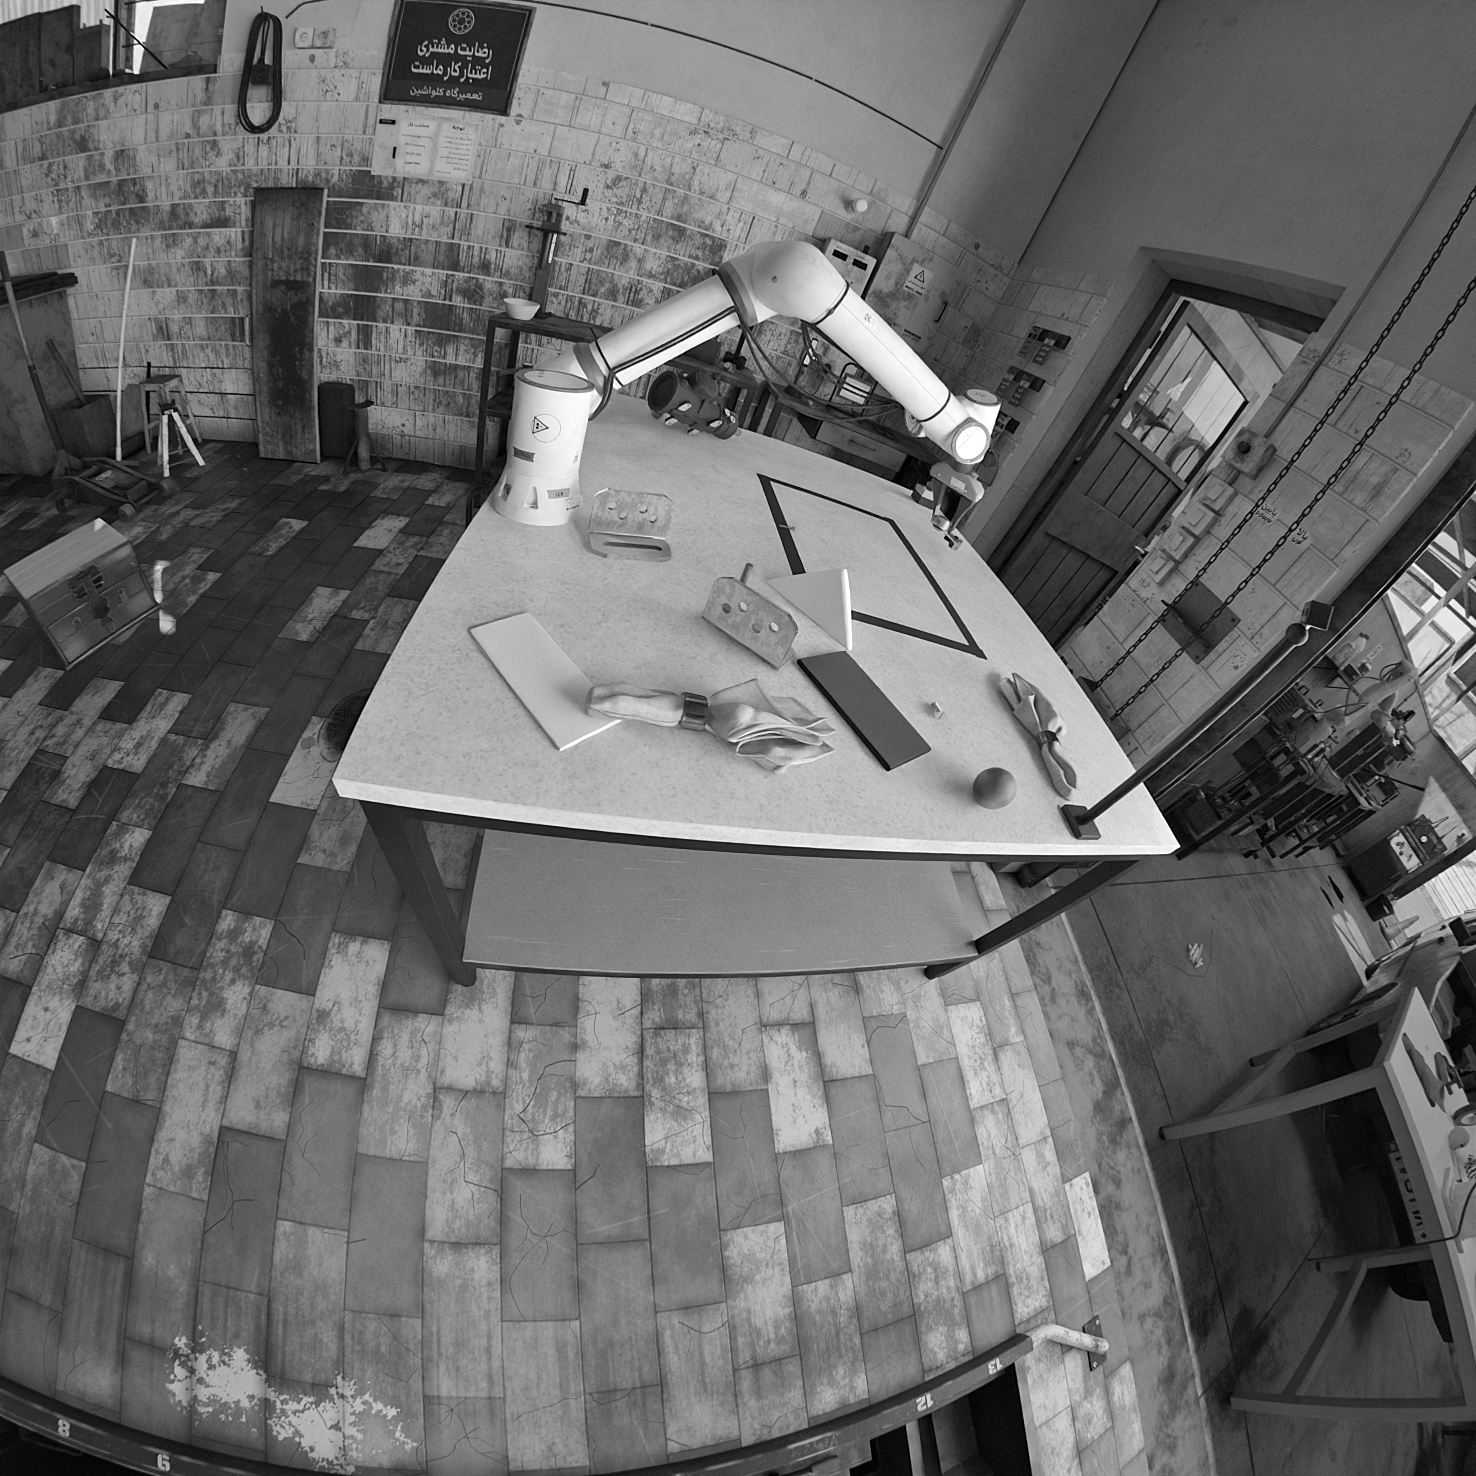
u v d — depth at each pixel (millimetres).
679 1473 402
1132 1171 1057
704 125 1308
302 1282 453
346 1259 516
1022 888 1713
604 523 740
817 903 1133
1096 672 1422
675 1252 729
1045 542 2162
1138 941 1741
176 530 1375
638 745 516
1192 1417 496
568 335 1627
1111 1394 578
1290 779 1747
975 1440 591
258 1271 428
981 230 1664
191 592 1246
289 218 1172
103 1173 377
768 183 1515
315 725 1178
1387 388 556
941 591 1105
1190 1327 703
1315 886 2960
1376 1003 1321
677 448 1158
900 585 1035
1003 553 2200
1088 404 1681
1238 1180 1077
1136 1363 637
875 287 1794
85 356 1200
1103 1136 1124
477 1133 765
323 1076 710
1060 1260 846
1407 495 576
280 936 834
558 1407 462
